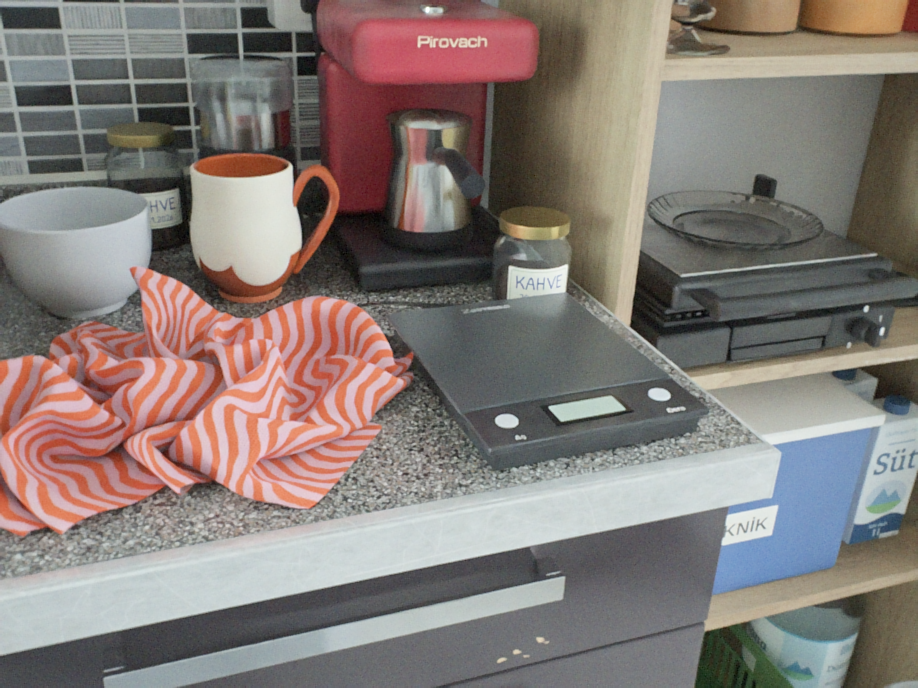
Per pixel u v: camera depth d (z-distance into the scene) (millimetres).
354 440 631
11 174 961
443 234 883
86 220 850
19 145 952
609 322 827
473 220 976
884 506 1265
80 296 767
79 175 981
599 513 604
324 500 570
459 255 883
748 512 1122
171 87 977
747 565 1166
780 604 1168
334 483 581
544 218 827
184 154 1010
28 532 531
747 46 874
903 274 1230
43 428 570
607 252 876
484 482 593
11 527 528
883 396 1349
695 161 1238
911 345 1043
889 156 1286
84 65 940
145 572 507
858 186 1347
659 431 640
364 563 556
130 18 936
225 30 970
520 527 586
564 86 921
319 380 690
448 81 804
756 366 981
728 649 1461
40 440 579
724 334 946
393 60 775
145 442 560
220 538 534
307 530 542
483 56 798
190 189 1009
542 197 1001
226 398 576
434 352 705
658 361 760
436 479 595
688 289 912
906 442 1222
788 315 973
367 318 705
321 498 572
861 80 1272
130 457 603
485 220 978
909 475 1254
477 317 767
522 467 611
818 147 1296
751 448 642
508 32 797
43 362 578
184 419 616
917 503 1313
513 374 677
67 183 968
